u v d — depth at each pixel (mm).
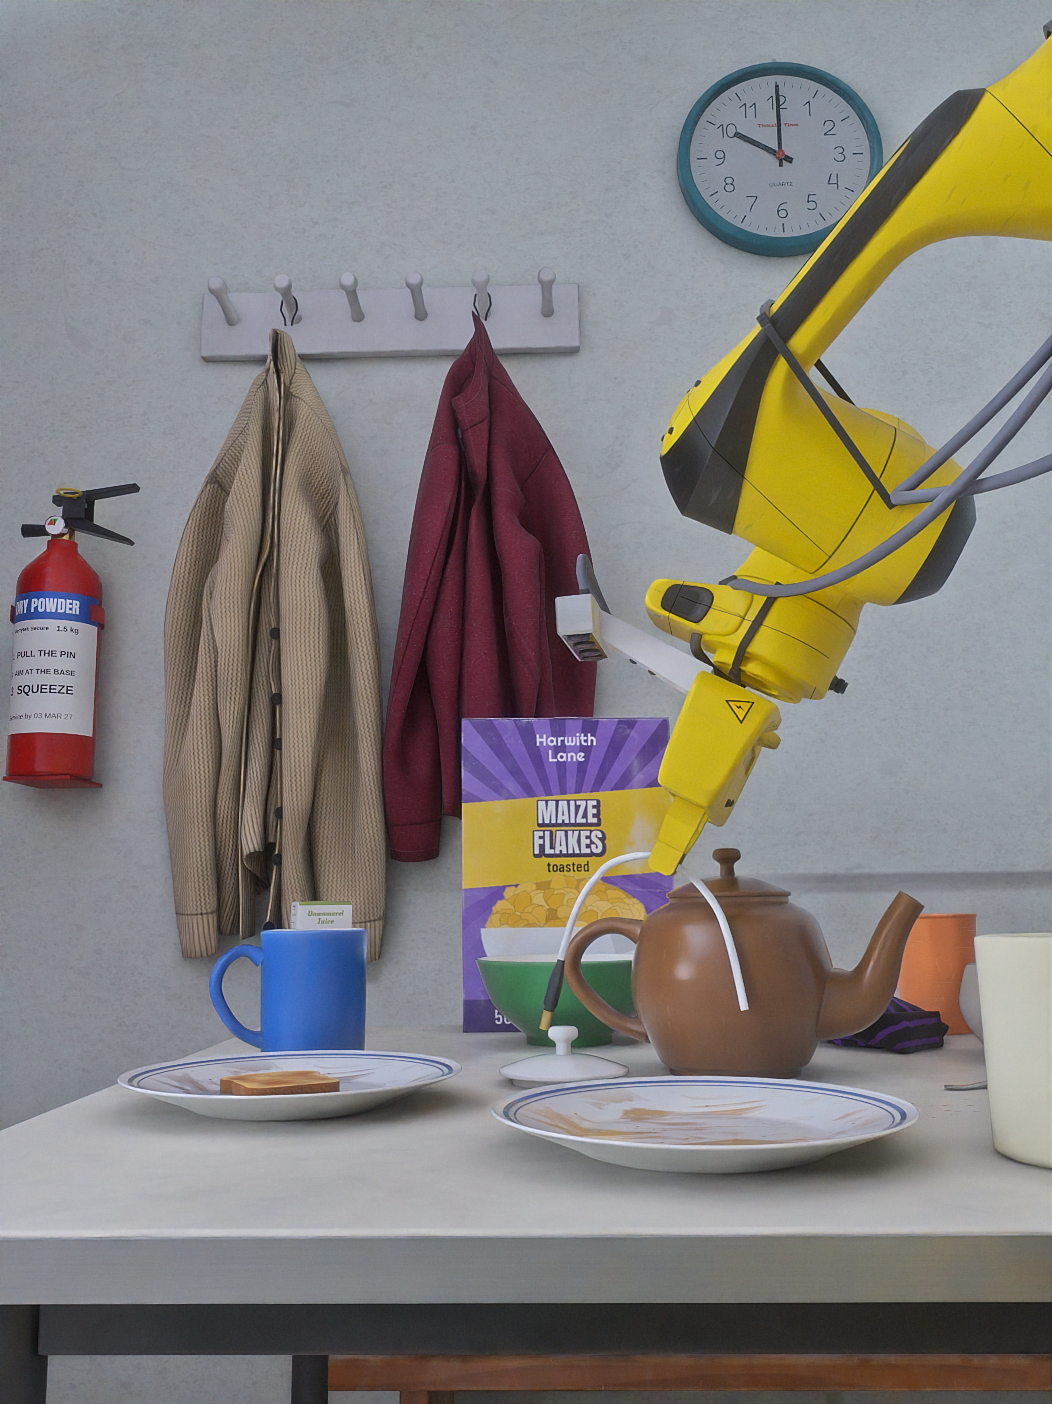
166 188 1667
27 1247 431
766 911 782
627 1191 483
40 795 1535
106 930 1505
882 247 617
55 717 1437
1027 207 585
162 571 1578
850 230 619
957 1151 552
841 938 1474
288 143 1672
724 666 797
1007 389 610
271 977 883
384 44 1692
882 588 693
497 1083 780
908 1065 841
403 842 1449
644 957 802
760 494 676
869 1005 774
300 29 1700
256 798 1420
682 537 1562
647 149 1653
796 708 1521
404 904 1498
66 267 1653
